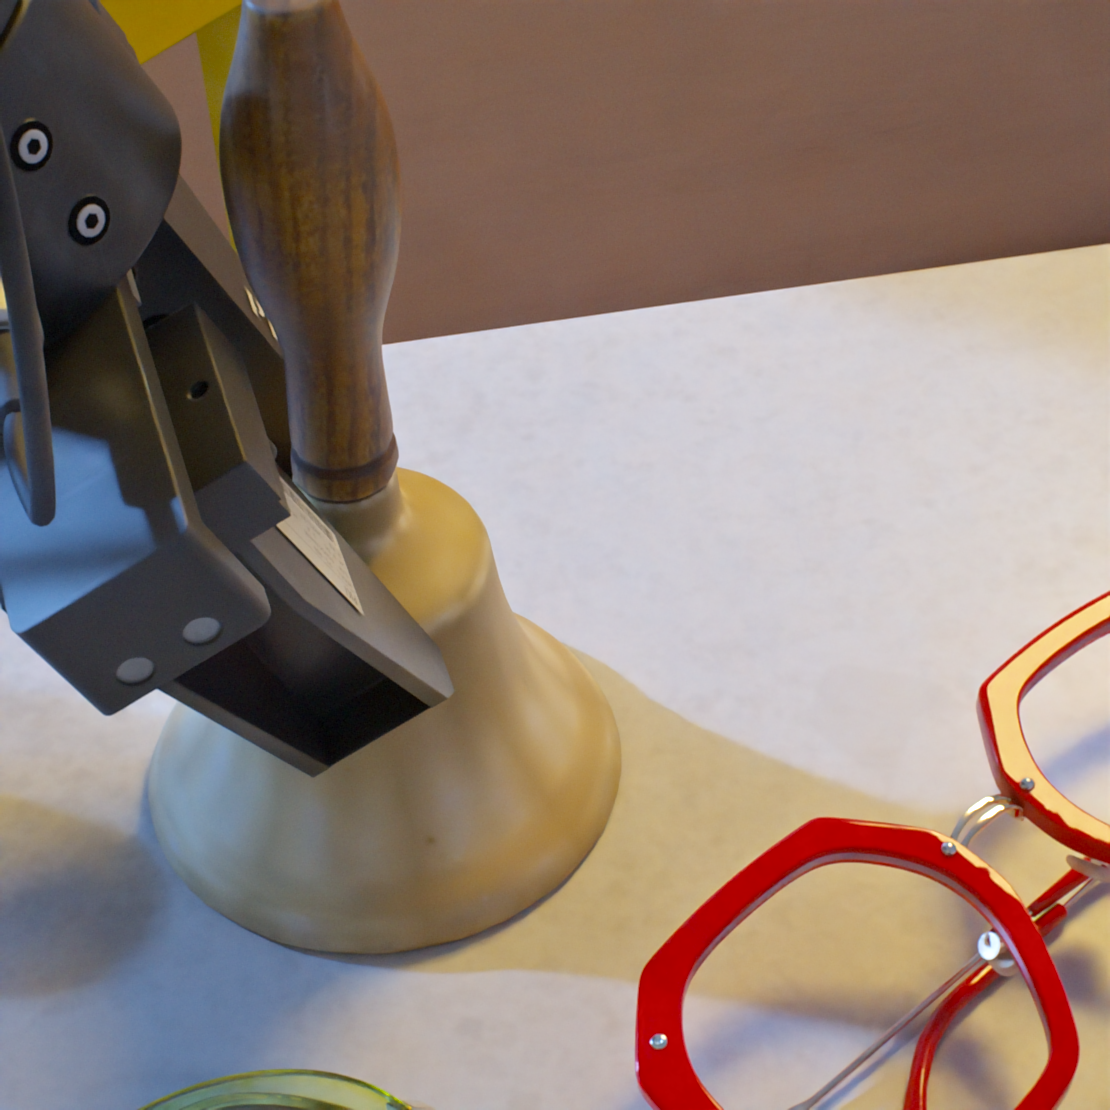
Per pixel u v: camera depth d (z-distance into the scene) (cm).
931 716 49.4
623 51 129.7
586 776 47.7
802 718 49.5
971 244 143.1
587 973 45.7
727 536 53.0
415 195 132.5
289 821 46.1
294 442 43.5
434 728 45.3
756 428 55.2
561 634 51.4
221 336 38.7
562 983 45.6
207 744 47.3
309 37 38.1
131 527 34.5
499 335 57.8
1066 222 143.6
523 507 54.0
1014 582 51.7
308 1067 44.7
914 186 139.5
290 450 46.8
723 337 57.4
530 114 130.9
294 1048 44.9
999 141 138.8
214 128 84.6
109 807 48.9
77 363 36.8
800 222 139.3
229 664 41.2
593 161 133.7
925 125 137.0
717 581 52.2
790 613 51.4
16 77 35.4
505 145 131.8
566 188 134.4
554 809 47.0
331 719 44.0
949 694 49.7
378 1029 45.1
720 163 135.6
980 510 53.2
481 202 133.7
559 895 46.9
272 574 37.4
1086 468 53.8
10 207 28.6
